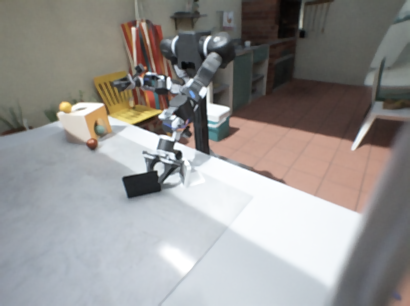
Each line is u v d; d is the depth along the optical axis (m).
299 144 2.486
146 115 2.141
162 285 0.461
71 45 1.917
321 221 0.589
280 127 2.893
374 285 0.138
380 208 0.114
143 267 0.499
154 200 0.689
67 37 1.880
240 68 3.167
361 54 4.191
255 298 0.432
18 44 1.692
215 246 0.542
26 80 1.755
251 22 3.756
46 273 0.503
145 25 2.311
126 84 1.018
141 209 0.659
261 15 3.606
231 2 3.496
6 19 1.650
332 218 0.596
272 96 4.043
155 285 0.461
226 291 0.447
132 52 2.329
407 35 5.189
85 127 0.995
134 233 0.584
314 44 4.605
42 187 0.771
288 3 4.170
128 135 1.114
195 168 0.833
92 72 2.127
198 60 0.948
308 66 4.870
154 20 2.502
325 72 4.705
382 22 3.918
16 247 0.572
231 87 3.153
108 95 2.187
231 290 0.449
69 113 0.993
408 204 0.111
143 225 0.606
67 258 0.526
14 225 0.633
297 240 0.543
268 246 0.534
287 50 4.212
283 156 2.288
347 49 4.286
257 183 0.740
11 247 0.574
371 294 0.142
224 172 0.802
